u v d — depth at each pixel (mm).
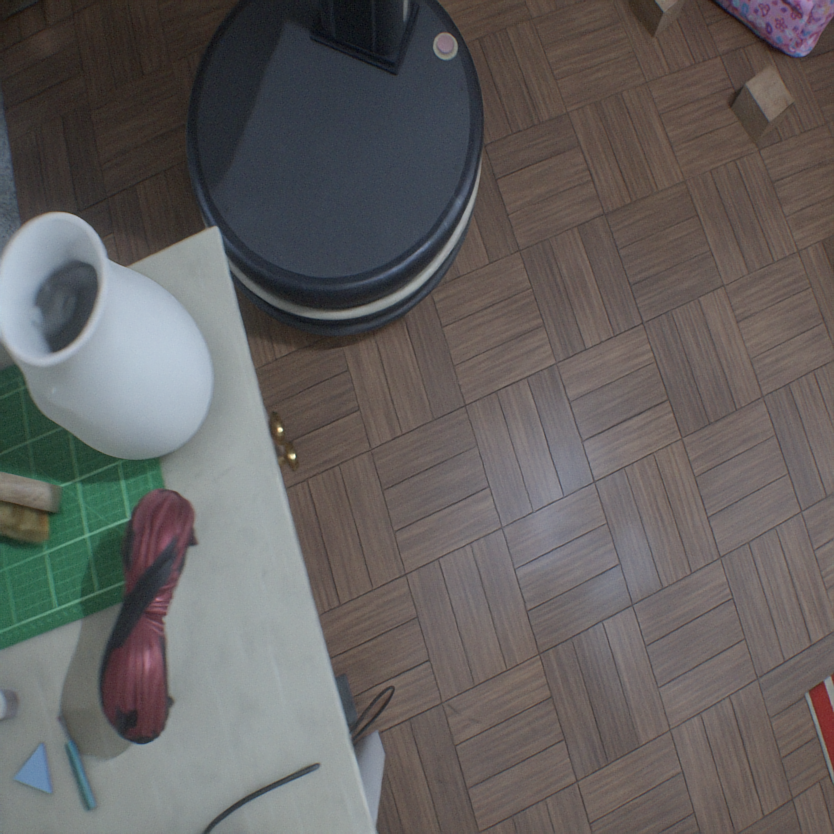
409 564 1572
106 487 828
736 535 1593
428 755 1510
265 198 1426
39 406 709
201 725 792
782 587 1576
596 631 1556
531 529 1588
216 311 867
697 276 1688
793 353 1663
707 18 1804
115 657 668
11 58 1756
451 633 1551
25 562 812
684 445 1624
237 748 789
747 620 1563
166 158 1713
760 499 1606
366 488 1596
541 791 1501
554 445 1618
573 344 1655
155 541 685
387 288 1421
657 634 1556
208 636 808
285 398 1625
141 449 744
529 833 1487
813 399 1646
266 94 1462
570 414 1630
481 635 1551
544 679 1538
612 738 1520
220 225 1417
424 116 1459
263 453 841
